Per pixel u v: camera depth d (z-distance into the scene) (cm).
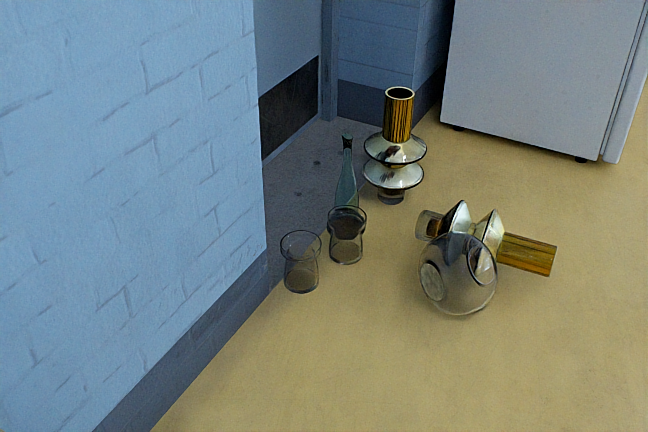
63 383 98.7
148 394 121.8
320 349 143.7
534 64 194.8
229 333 144.8
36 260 86.3
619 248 172.9
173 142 105.7
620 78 184.6
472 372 138.7
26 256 84.5
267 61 184.9
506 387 135.4
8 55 73.0
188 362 132.0
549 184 197.6
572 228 179.9
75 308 96.2
